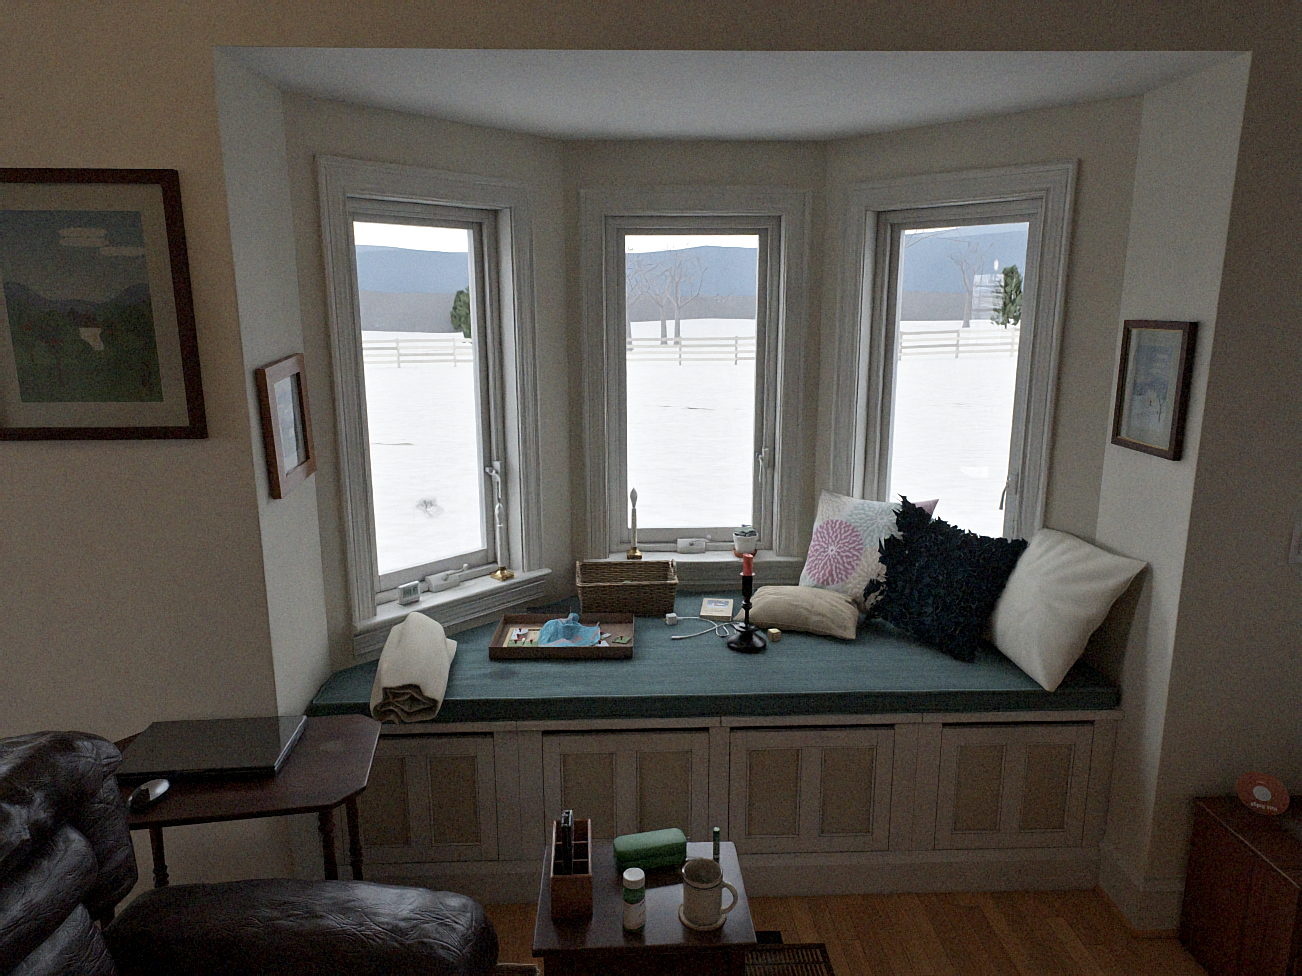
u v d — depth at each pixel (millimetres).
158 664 2265
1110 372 2626
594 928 1750
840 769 2627
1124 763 2589
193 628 2248
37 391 2095
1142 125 2470
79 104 1984
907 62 2118
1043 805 2676
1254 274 2156
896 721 2559
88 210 2015
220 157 2016
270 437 2225
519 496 3192
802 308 3245
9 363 2080
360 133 2559
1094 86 2374
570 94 2425
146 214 2021
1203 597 2328
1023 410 2894
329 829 1993
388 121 2617
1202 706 2394
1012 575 2772
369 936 1642
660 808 2633
